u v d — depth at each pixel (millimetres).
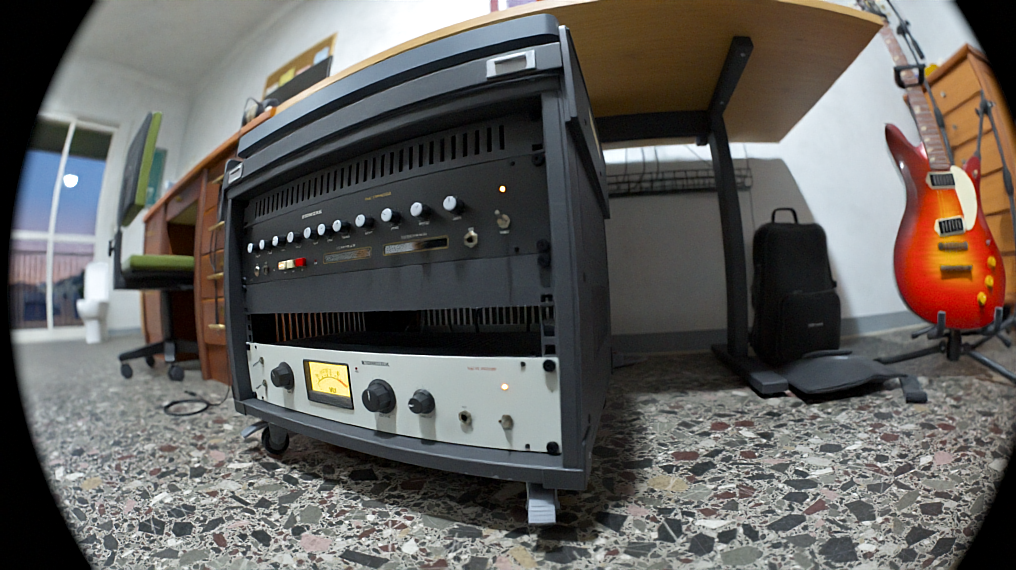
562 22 528
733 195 808
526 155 306
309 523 280
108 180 1626
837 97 938
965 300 298
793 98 688
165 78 1971
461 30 536
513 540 287
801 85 616
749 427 470
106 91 1285
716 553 221
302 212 389
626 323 1230
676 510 304
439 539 286
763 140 998
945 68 426
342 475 403
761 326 804
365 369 357
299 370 393
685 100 803
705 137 970
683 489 343
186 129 2493
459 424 325
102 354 920
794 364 633
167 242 1007
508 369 310
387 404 341
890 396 396
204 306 819
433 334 552
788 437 400
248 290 430
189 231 1128
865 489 215
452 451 311
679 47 577
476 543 282
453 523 316
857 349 757
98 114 1280
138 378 686
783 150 1041
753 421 489
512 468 282
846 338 924
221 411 577
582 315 286
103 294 1457
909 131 808
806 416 449
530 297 304
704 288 1149
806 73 559
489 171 314
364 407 360
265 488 329
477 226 318
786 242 767
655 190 1121
